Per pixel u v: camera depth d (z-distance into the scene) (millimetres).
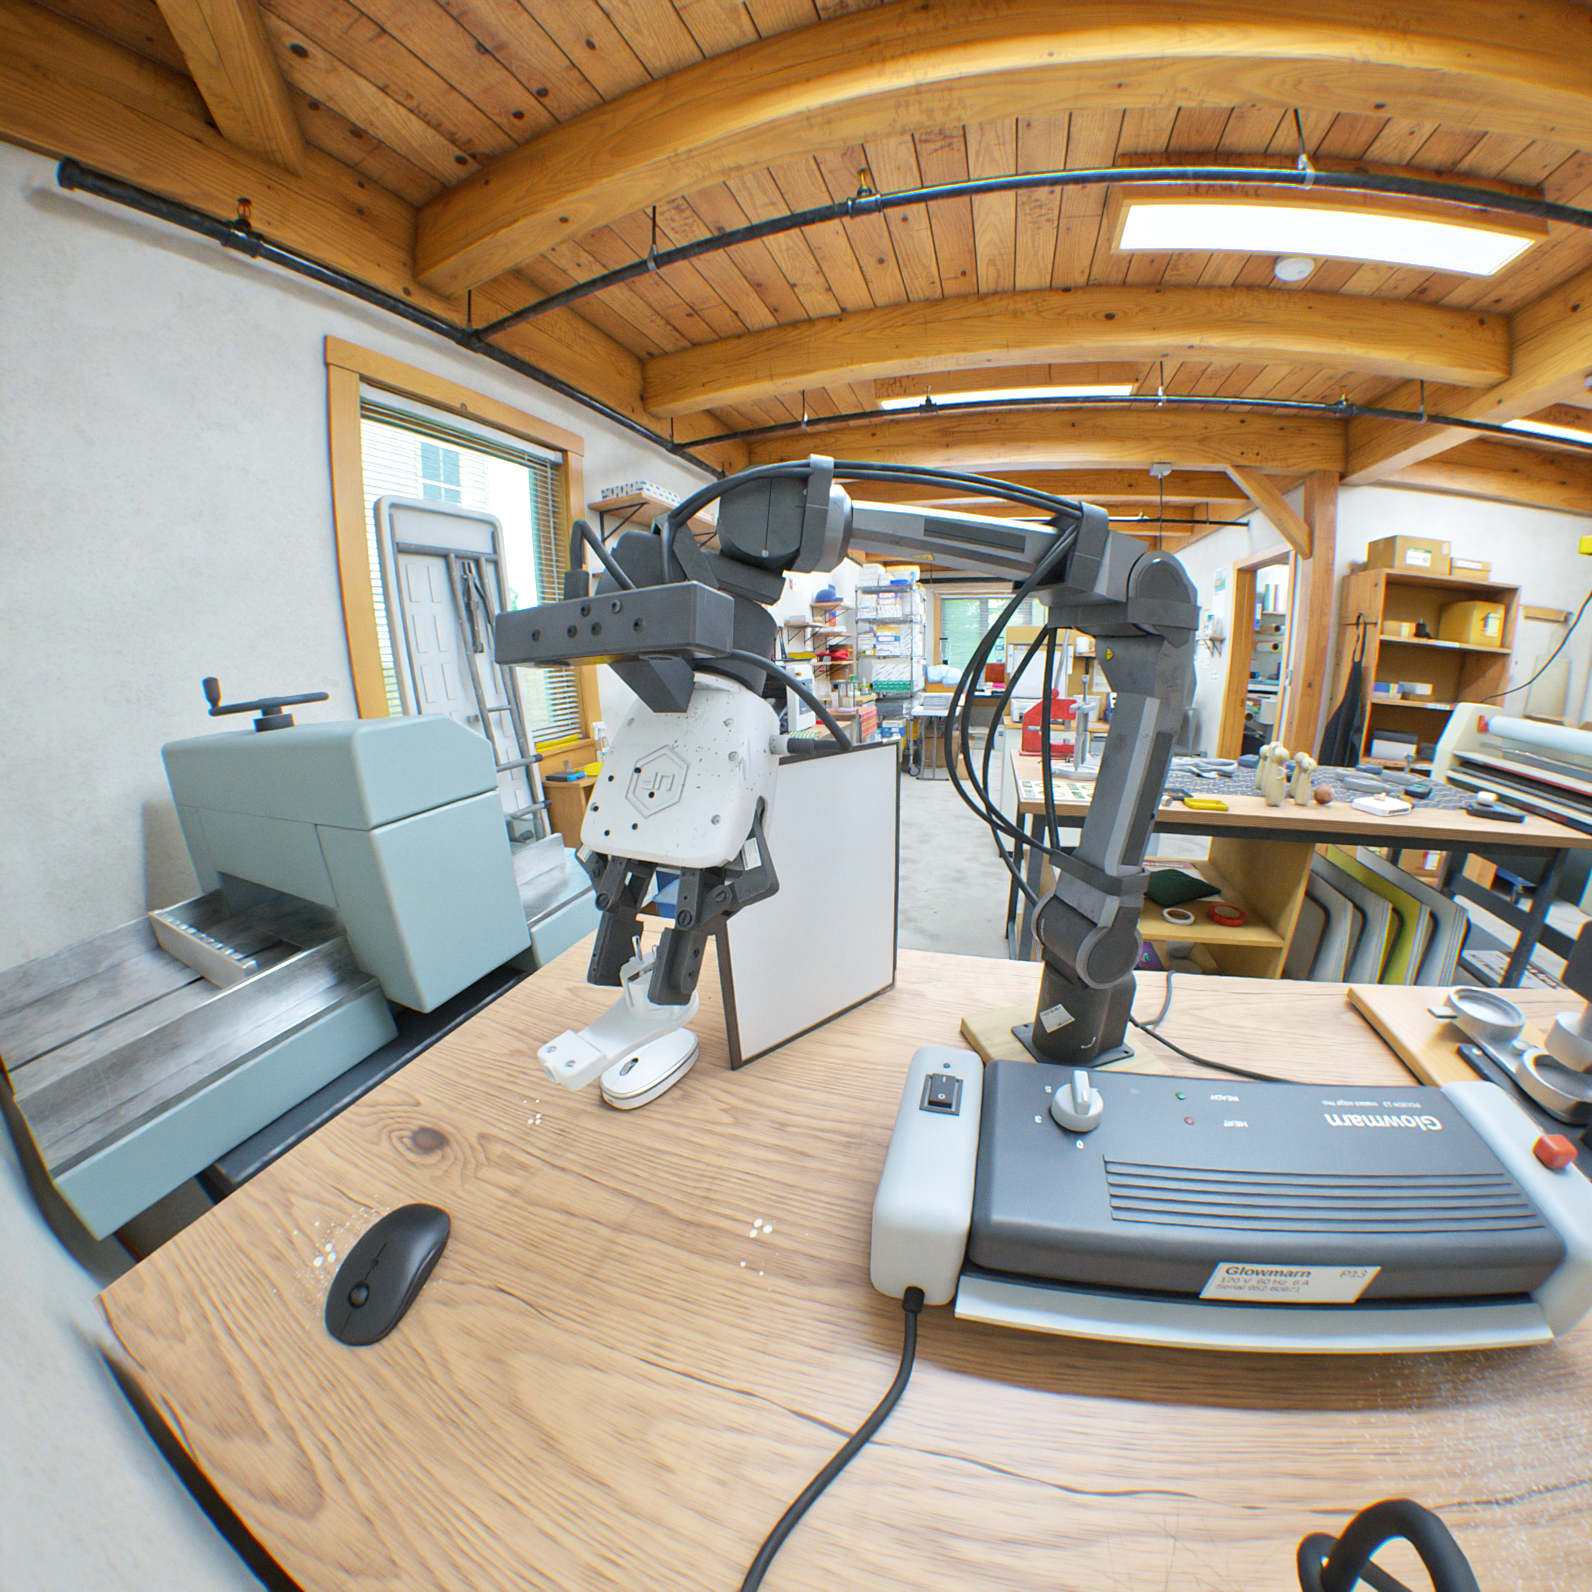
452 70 668
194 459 787
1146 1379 225
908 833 4043
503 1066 504
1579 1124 259
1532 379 1068
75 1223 397
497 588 1647
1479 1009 397
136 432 669
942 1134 312
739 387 2080
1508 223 677
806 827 500
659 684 269
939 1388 238
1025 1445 204
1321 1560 60
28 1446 73
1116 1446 195
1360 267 1143
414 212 1040
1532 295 943
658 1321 279
